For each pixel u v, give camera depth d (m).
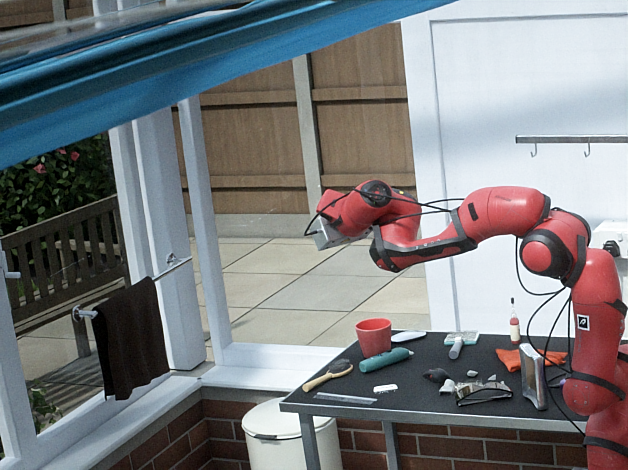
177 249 4.587
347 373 3.942
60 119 1.059
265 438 4.086
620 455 3.175
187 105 4.371
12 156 1.075
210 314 4.609
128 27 2.002
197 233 4.518
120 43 1.933
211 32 1.160
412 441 4.398
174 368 4.711
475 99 4.092
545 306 4.249
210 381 4.535
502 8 3.960
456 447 4.356
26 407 3.860
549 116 4.043
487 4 3.969
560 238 3.026
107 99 1.113
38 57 1.799
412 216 3.213
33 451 3.893
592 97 3.985
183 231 4.617
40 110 0.983
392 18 1.810
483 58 4.042
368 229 3.339
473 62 4.055
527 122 4.069
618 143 4.009
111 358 3.946
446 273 4.292
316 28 1.465
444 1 1.964
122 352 3.998
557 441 4.242
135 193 4.364
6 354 3.767
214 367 4.651
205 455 4.620
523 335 4.154
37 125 1.021
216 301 4.592
